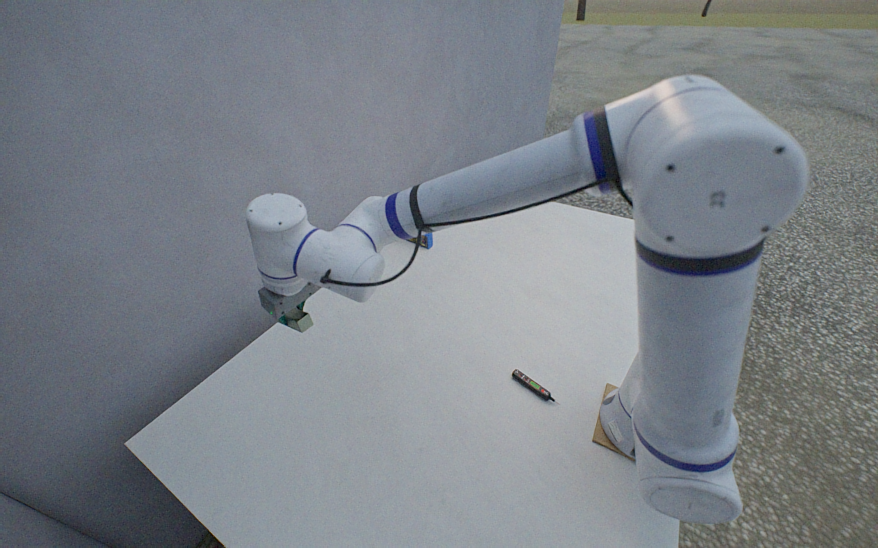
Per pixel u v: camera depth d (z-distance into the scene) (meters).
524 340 1.211
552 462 0.899
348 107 1.499
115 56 0.832
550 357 1.154
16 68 0.712
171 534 1.357
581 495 0.840
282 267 0.655
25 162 0.759
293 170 1.353
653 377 0.546
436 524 0.800
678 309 0.441
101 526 1.121
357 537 0.784
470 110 2.474
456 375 1.107
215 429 0.985
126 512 1.178
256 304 1.386
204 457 0.926
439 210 0.645
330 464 0.906
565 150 0.529
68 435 0.972
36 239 0.807
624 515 0.806
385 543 0.774
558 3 3.408
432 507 0.826
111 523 1.146
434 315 1.313
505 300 1.368
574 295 1.382
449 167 2.452
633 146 0.428
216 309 1.245
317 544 0.775
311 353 1.186
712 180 0.327
